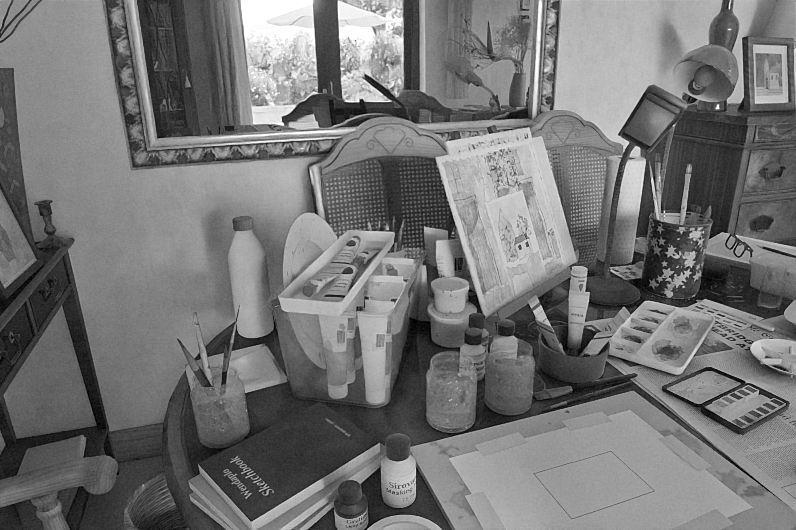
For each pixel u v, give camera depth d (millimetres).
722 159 1670
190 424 801
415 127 1596
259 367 942
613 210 1173
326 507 633
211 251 1665
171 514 1413
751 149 1604
